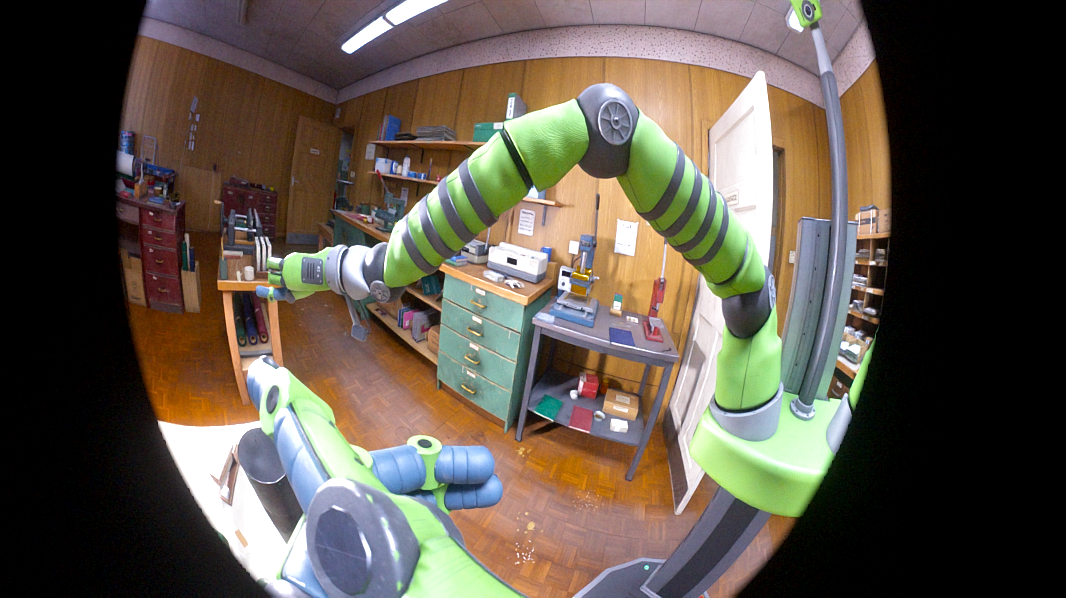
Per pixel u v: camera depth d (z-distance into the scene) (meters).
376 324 2.385
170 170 1.005
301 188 3.716
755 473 0.098
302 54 2.973
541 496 0.947
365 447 0.981
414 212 0.314
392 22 2.280
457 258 1.754
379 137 3.122
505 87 2.430
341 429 1.010
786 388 0.186
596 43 1.992
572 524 0.753
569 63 2.121
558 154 0.275
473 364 1.576
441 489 0.067
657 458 1.090
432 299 2.063
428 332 2.138
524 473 1.107
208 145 1.953
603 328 1.347
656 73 1.729
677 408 1.247
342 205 3.167
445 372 1.688
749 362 0.213
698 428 0.256
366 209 2.998
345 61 3.332
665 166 0.250
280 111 3.401
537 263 1.702
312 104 4.068
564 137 0.273
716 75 1.447
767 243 0.642
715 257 0.250
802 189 0.932
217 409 0.401
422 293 2.132
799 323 0.205
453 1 2.070
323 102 4.307
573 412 1.343
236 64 2.259
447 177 0.318
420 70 3.104
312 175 3.914
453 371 1.653
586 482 1.025
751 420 0.161
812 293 0.183
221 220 0.888
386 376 1.678
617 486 0.954
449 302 1.714
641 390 1.489
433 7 2.168
